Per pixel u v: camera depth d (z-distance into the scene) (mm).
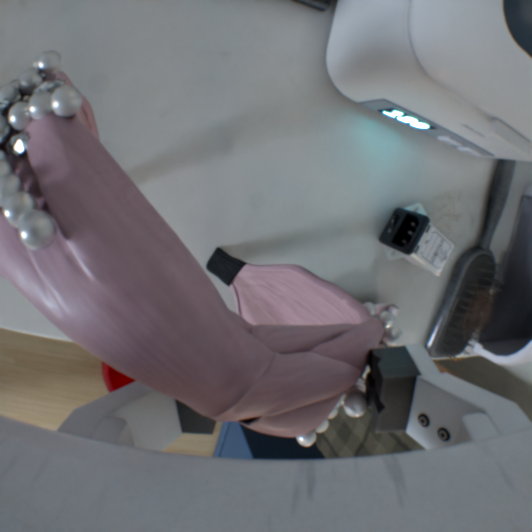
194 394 57
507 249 309
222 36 193
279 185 223
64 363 964
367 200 244
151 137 195
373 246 255
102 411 63
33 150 62
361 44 164
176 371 55
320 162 228
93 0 167
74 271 55
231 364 58
